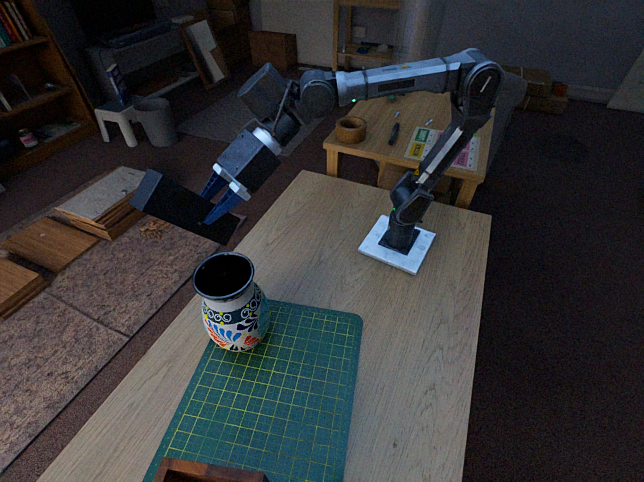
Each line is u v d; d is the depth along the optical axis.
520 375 1.260
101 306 1.468
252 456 0.524
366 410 0.575
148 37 2.694
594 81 2.944
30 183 2.135
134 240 1.759
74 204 1.752
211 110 2.897
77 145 2.476
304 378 0.611
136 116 2.705
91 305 1.472
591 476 1.036
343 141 1.058
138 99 2.478
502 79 0.536
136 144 2.475
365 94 0.552
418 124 1.155
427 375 0.618
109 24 2.562
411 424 0.559
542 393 1.213
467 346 0.659
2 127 2.277
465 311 0.716
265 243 0.860
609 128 2.669
